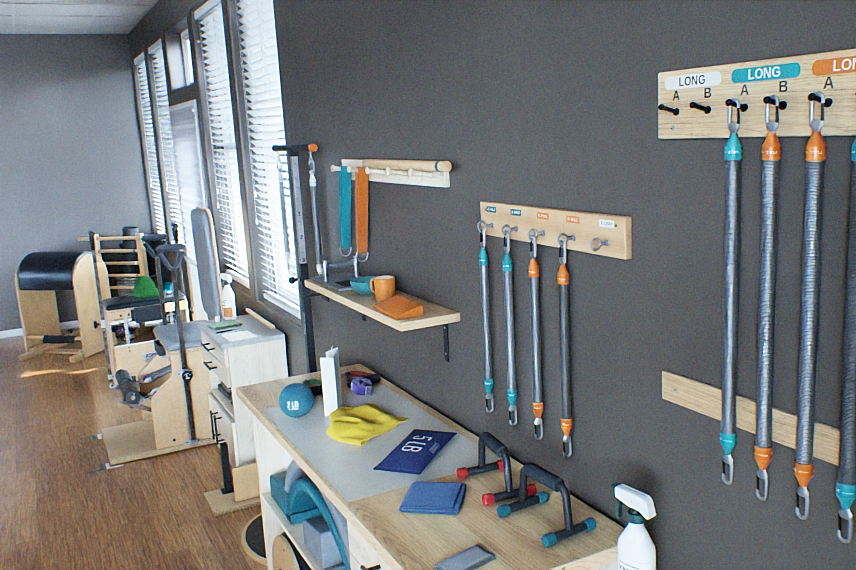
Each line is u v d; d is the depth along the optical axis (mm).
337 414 2588
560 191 1901
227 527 3792
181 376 4695
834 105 1214
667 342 1643
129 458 4629
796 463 1319
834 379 1304
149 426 5082
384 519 1929
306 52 3364
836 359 1296
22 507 4128
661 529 1739
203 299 5090
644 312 1693
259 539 3614
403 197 2695
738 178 1365
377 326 3063
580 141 1808
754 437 1471
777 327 1391
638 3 1587
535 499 1948
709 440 1574
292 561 2804
